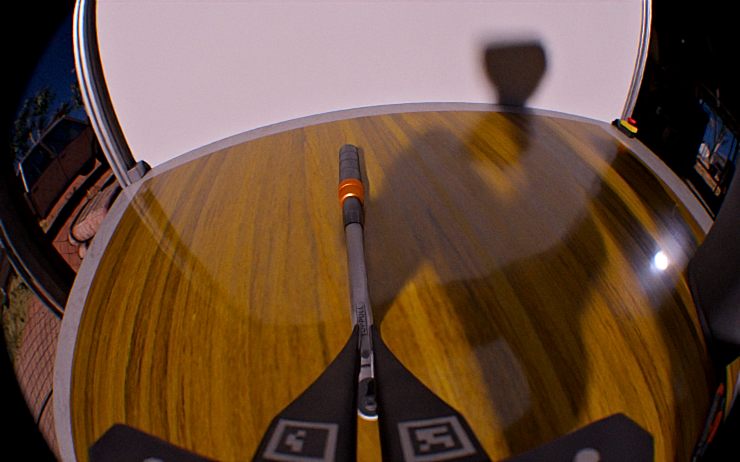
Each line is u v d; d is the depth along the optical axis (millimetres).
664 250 221
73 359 113
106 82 211
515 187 305
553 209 277
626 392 118
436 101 535
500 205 280
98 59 156
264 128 463
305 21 332
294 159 357
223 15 262
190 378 148
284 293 207
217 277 217
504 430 127
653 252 221
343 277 218
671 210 297
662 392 98
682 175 2292
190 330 177
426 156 352
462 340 177
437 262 227
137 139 351
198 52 296
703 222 280
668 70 1200
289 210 278
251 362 165
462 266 223
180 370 150
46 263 389
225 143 435
